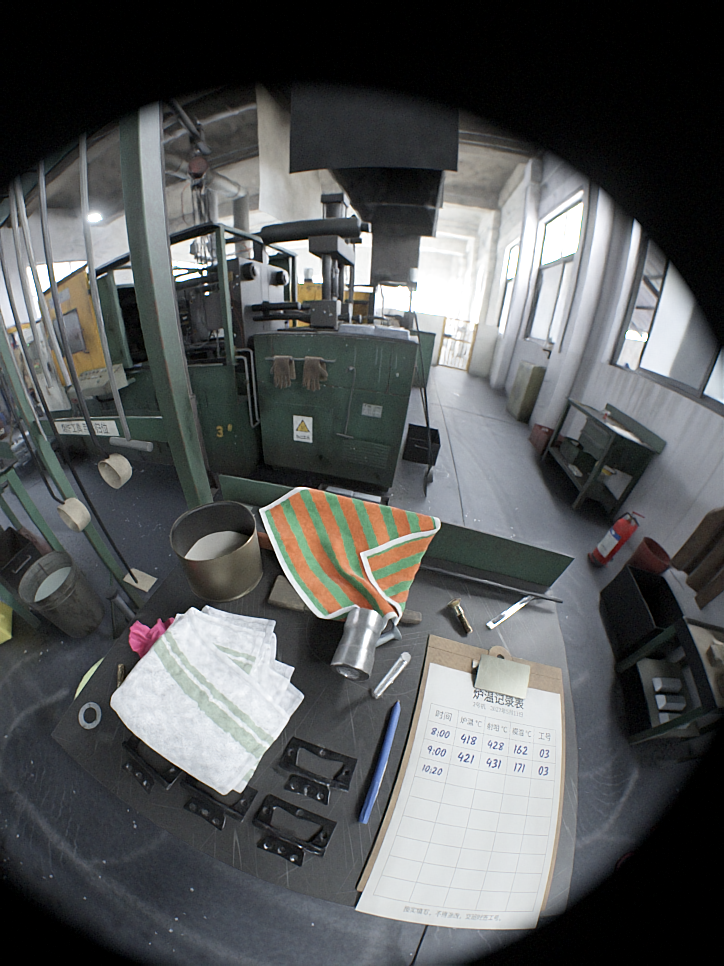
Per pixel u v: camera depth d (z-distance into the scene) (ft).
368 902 0.429
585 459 6.548
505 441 9.482
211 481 6.533
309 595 1.284
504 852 0.470
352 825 0.639
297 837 0.614
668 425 3.566
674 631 1.922
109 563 3.401
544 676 0.938
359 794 0.717
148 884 1.443
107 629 3.864
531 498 6.528
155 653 0.868
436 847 0.540
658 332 3.381
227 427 6.119
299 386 5.243
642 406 4.476
